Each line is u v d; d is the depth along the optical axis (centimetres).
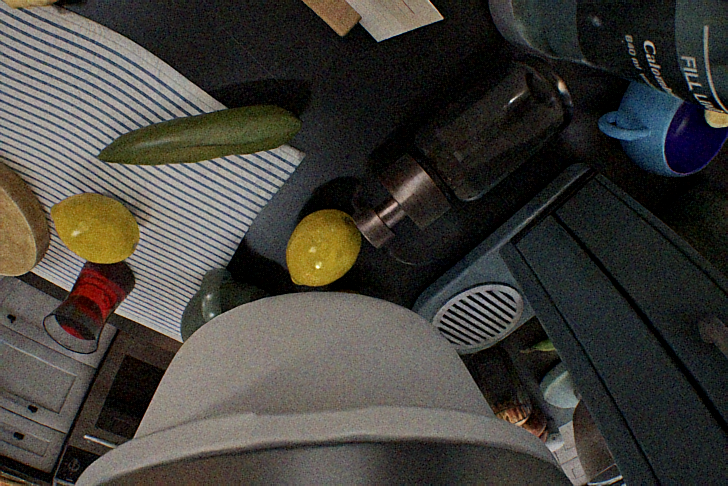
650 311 18.6
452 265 36.6
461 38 22.9
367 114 25.9
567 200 28.6
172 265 32.7
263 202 29.5
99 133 23.7
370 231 24.0
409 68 24.0
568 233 26.9
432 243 34.4
